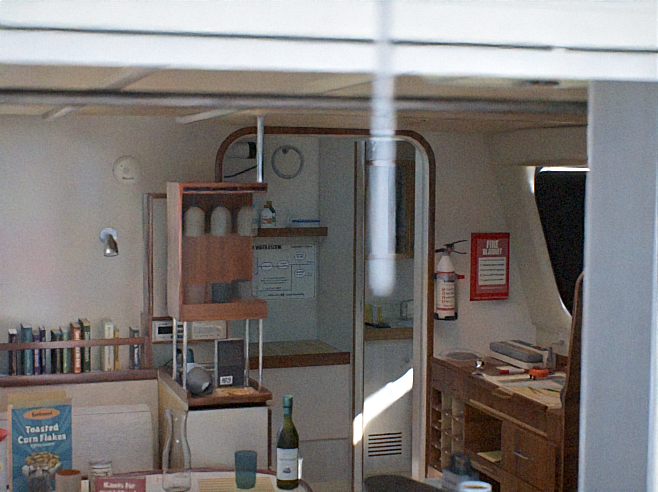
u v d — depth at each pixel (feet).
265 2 4.156
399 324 21.835
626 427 5.166
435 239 17.228
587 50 4.763
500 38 4.453
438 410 17.043
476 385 15.841
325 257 21.695
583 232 15.762
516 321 17.751
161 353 16.069
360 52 4.458
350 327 20.492
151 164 15.830
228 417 13.841
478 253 17.296
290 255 21.856
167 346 16.072
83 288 15.669
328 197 21.469
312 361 20.305
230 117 14.501
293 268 21.894
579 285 13.618
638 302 5.061
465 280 17.431
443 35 4.379
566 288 16.715
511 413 14.908
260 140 13.940
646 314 5.006
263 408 13.969
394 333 21.041
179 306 13.756
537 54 4.693
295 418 20.341
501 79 6.859
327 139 21.460
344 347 20.805
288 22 4.188
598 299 5.360
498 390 15.155
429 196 17.128
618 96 5.175
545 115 13.294
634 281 5.086
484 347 17.614
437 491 8.326
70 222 15.550
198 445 13.752
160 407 15.251
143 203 15.763
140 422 14.848
